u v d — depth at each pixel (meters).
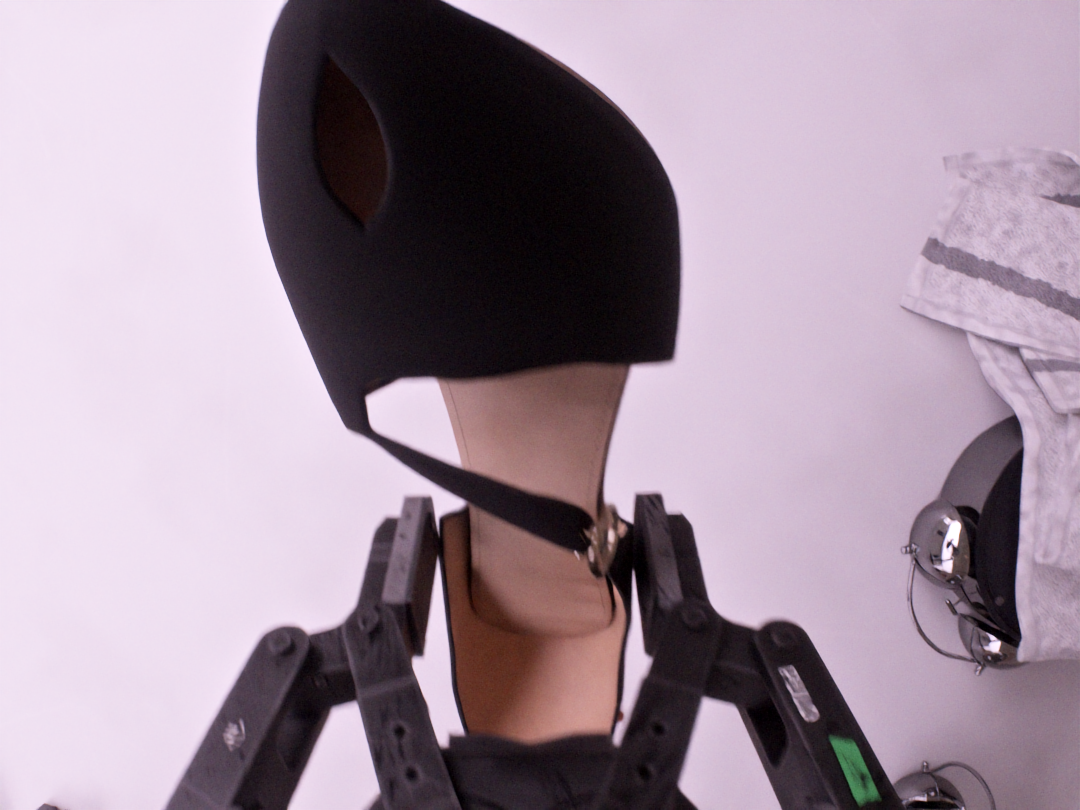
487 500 0.128
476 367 0.108
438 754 0.118
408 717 0.124
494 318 0.099
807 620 0.474
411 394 0.473
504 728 0.235
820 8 0.435
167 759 0.510
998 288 0.429
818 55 0.438
